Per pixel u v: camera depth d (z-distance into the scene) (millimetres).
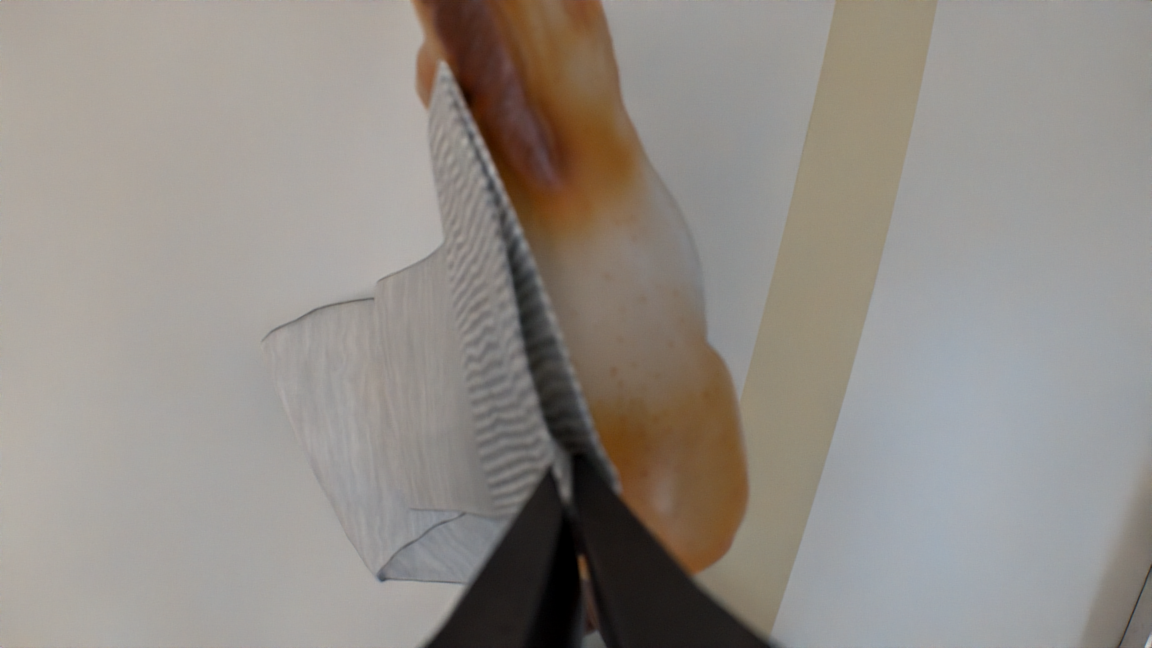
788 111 240
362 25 232
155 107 233
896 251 247
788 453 256
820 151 242
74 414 246
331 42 232
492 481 128
